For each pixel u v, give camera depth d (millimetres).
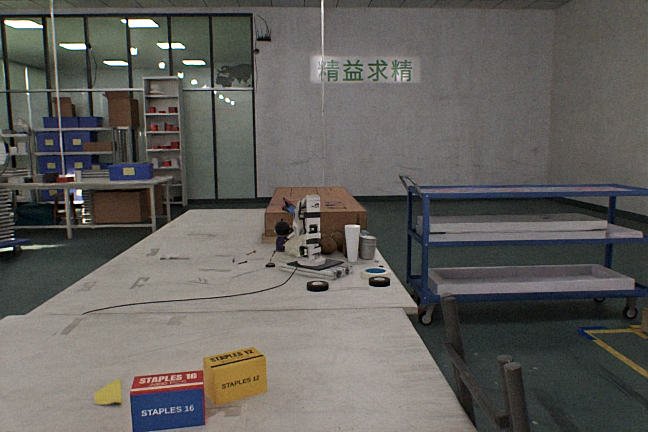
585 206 9134
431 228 3405
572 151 9544
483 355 2997
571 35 9487
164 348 1296
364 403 1018
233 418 966
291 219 2556
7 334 1391
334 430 924
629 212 7891
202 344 1320
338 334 1383
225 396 1020
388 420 955
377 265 2136
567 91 9679
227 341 1339
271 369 1174
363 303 1643
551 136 10340
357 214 2500
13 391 1070
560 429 2218
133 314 1552
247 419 962
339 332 1397
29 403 1021
